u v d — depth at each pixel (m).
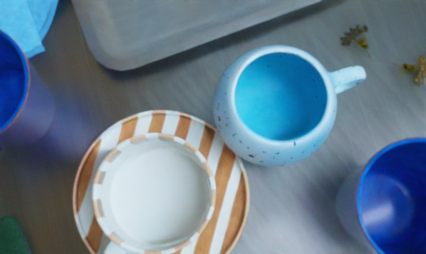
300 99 0.442
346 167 0.441
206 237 0.427
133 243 0.390
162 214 0.426
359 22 0.464
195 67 0.458
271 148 0.369
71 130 0.449
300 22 0.465
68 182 0.441
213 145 0.440
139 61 0.437
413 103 0.451
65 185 0.441
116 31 0.462
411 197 0.428
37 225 0.435
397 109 0.450
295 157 0.383
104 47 0.442
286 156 0.378
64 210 0.437
